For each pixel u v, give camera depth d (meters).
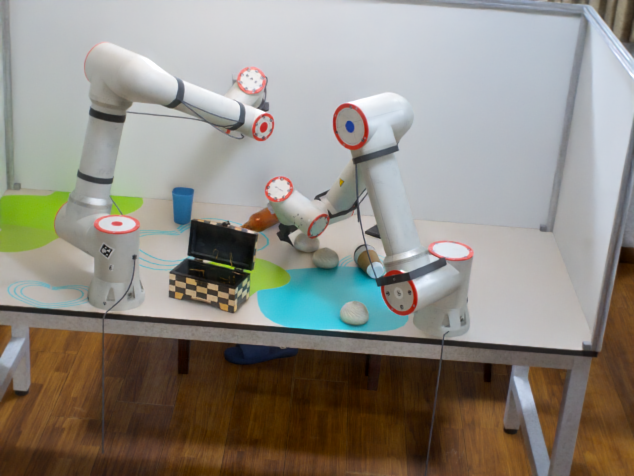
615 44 3.132
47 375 4.169
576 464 3.909
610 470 3.892
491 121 3.662
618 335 4.750
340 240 3.610
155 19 3.565
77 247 3.163
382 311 3.210
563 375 4.430
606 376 4.447
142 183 3.777
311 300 3.238
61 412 3.966
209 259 3.231
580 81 3.552
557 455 3.237
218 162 3.742
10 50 3.612
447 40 3.565
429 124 3.672
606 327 4.805
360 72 3.612
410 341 3.098
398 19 3.544
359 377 4.310
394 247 2.969
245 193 3.781
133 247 3.073
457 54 3.581
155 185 3.779
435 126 3.674
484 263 3.535
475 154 3.706
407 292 2.953
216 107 3.140
